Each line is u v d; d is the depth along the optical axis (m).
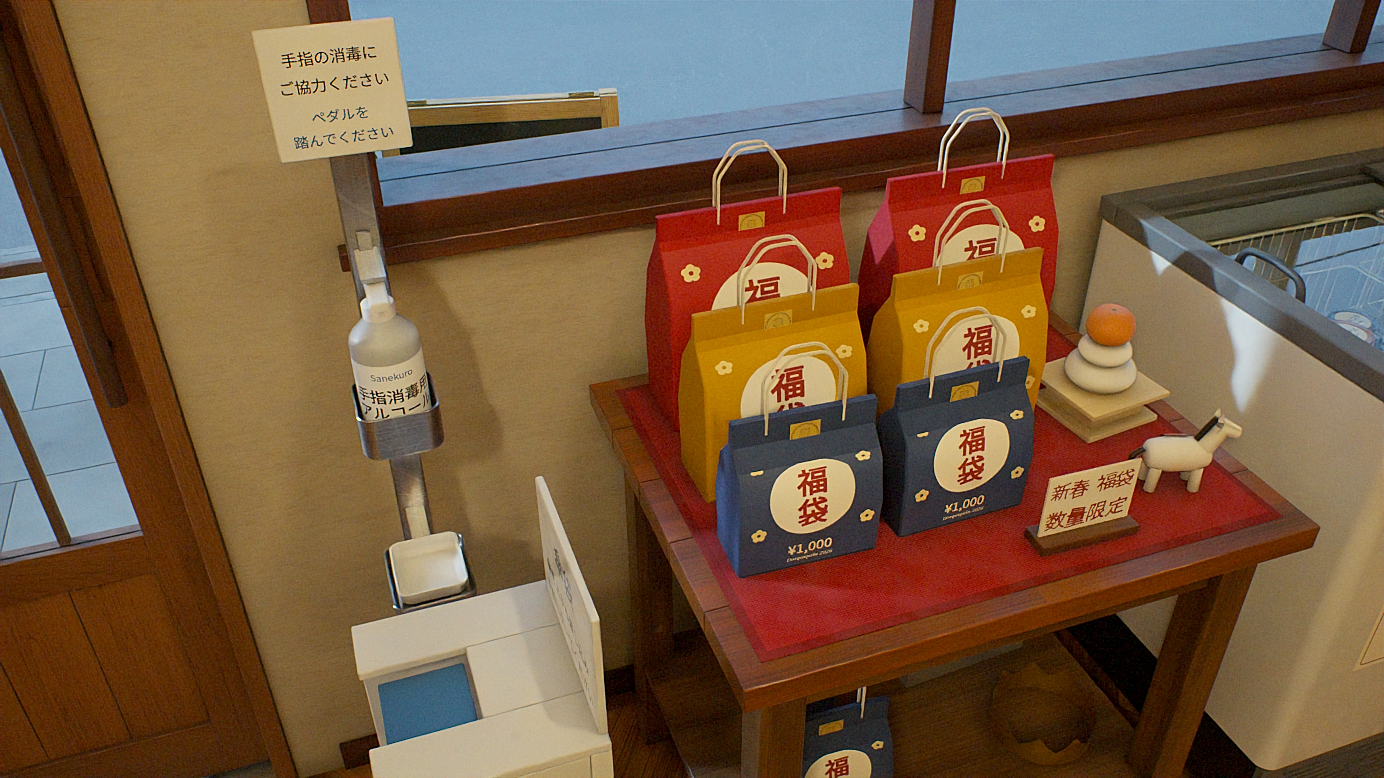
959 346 1.409
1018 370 1.306
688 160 1.531
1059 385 1.517
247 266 1.402
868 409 1.245
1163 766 1.612
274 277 1.421
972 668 1.827
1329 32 1.920
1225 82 1.779
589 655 0.953
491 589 1.818
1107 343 1.464
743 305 1.301
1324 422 1.431
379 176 1.491
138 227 1.332
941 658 1.319
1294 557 1.523
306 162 1.359
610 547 1.857
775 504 1.235
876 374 1.462
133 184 1.305
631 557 1.745
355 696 1.841
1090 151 1.712
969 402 1.298
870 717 1.540
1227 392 1.582
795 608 1.241
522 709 1.016
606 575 1.888
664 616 1.791
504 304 1.552
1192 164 1.845
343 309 1.475
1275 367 1.490
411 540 1.422
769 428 1.217
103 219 1.303
